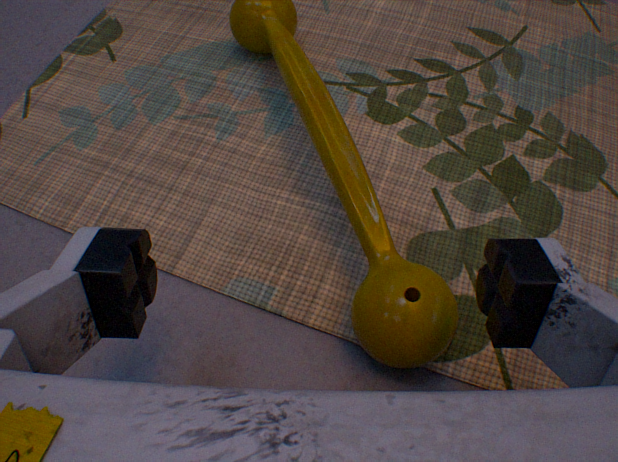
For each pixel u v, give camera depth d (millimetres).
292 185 182
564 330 87
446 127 194
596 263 161
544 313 91
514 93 204
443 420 53
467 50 219
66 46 232
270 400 56
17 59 231
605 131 192
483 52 218
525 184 179
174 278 165
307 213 175
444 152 188
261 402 55
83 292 90
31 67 227
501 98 202
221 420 52
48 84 217
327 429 52
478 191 178
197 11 240
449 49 219
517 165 184
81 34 236
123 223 176
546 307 90
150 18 240
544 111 198
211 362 150
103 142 196
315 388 145
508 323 93
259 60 218
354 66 214
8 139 200
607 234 167
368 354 150
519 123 195
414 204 176
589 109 199
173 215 177
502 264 97
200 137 196
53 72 222
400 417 53
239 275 164
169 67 219
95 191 184
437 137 192
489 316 100
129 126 200
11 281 166
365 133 194
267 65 216
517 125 194
